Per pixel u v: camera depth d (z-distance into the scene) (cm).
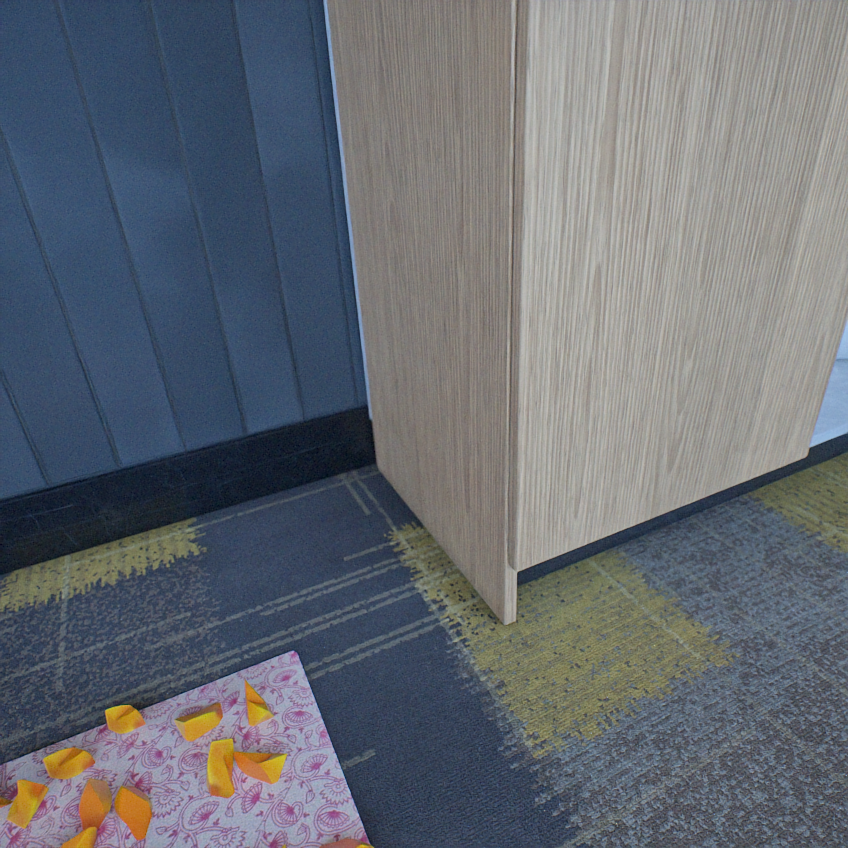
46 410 84.4
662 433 70.1
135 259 81.2
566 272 54.4
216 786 58.1
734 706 64.3
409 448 91.1
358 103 74.9
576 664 70.2
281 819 55.9
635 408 66.2
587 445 65.4
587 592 80.0
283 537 94.1
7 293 76.6
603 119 49.5
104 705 69.1
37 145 71.6
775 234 64.1
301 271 91.6
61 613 82.5
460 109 54.4
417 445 87.6
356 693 68.5
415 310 75.4
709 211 58.7
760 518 91.2
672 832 53.9
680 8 48.2
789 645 70.8
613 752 60.7
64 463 88.4
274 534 94.9
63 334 81.3
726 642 71.7
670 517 90.4
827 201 65.4
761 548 85.5
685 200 56.8
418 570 85.7
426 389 78.9
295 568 87.6
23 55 67.7
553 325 56.3
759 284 66.4
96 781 58.4
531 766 59.9
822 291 71.7
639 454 69.9
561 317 56.3
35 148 71.7
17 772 61.9
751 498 95.6
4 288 76.2
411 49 59.6
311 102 82.4
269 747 62.2
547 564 82.4
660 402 67.6
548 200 50.4
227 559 90.3
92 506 91.7
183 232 82.4
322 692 68.9
